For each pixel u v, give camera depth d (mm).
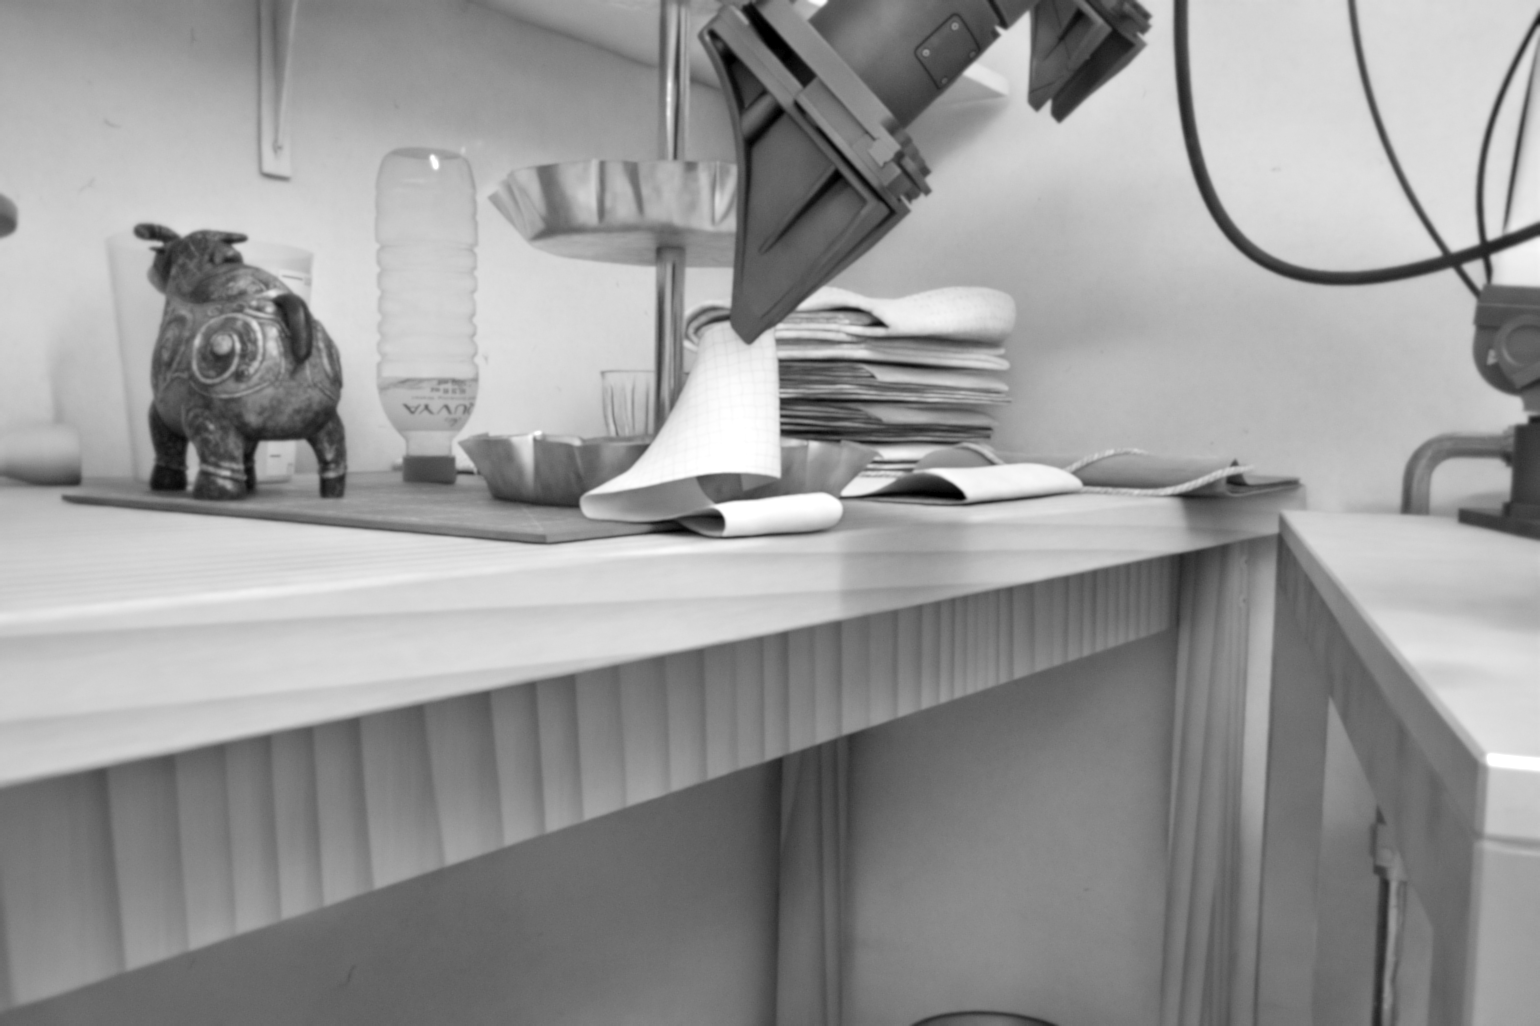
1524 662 347
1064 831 1361
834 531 568
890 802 1485
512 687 533
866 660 753
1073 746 1351
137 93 861
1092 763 1340
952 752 1435
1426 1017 1165
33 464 733
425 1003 1103
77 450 742
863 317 1085
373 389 1024
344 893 473
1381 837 1092
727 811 1428
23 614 298
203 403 597
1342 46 1169
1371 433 1170
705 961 1412
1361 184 1165
